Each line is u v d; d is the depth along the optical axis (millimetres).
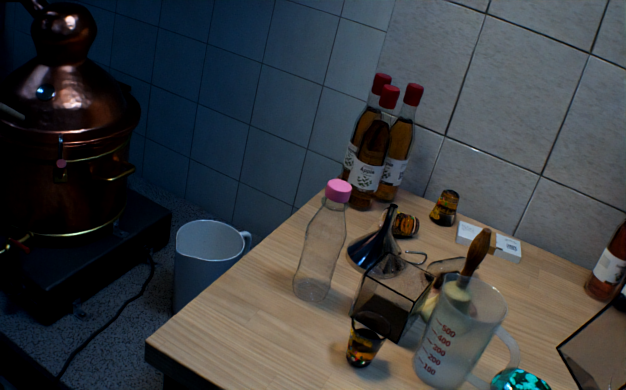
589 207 993
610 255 885
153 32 1287
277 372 633
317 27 1105
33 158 859
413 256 919
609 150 940
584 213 1001
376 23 1050
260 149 1269
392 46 1057
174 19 1248
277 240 872
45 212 913
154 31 1284
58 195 906
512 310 842
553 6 899
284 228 906
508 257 972
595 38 888
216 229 1043
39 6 887
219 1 1180
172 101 1333
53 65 879
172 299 1025
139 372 883
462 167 1081
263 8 1141
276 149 1250
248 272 785
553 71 940
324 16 1090
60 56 872
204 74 1264
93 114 898
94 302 997
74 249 973
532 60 950
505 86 989
